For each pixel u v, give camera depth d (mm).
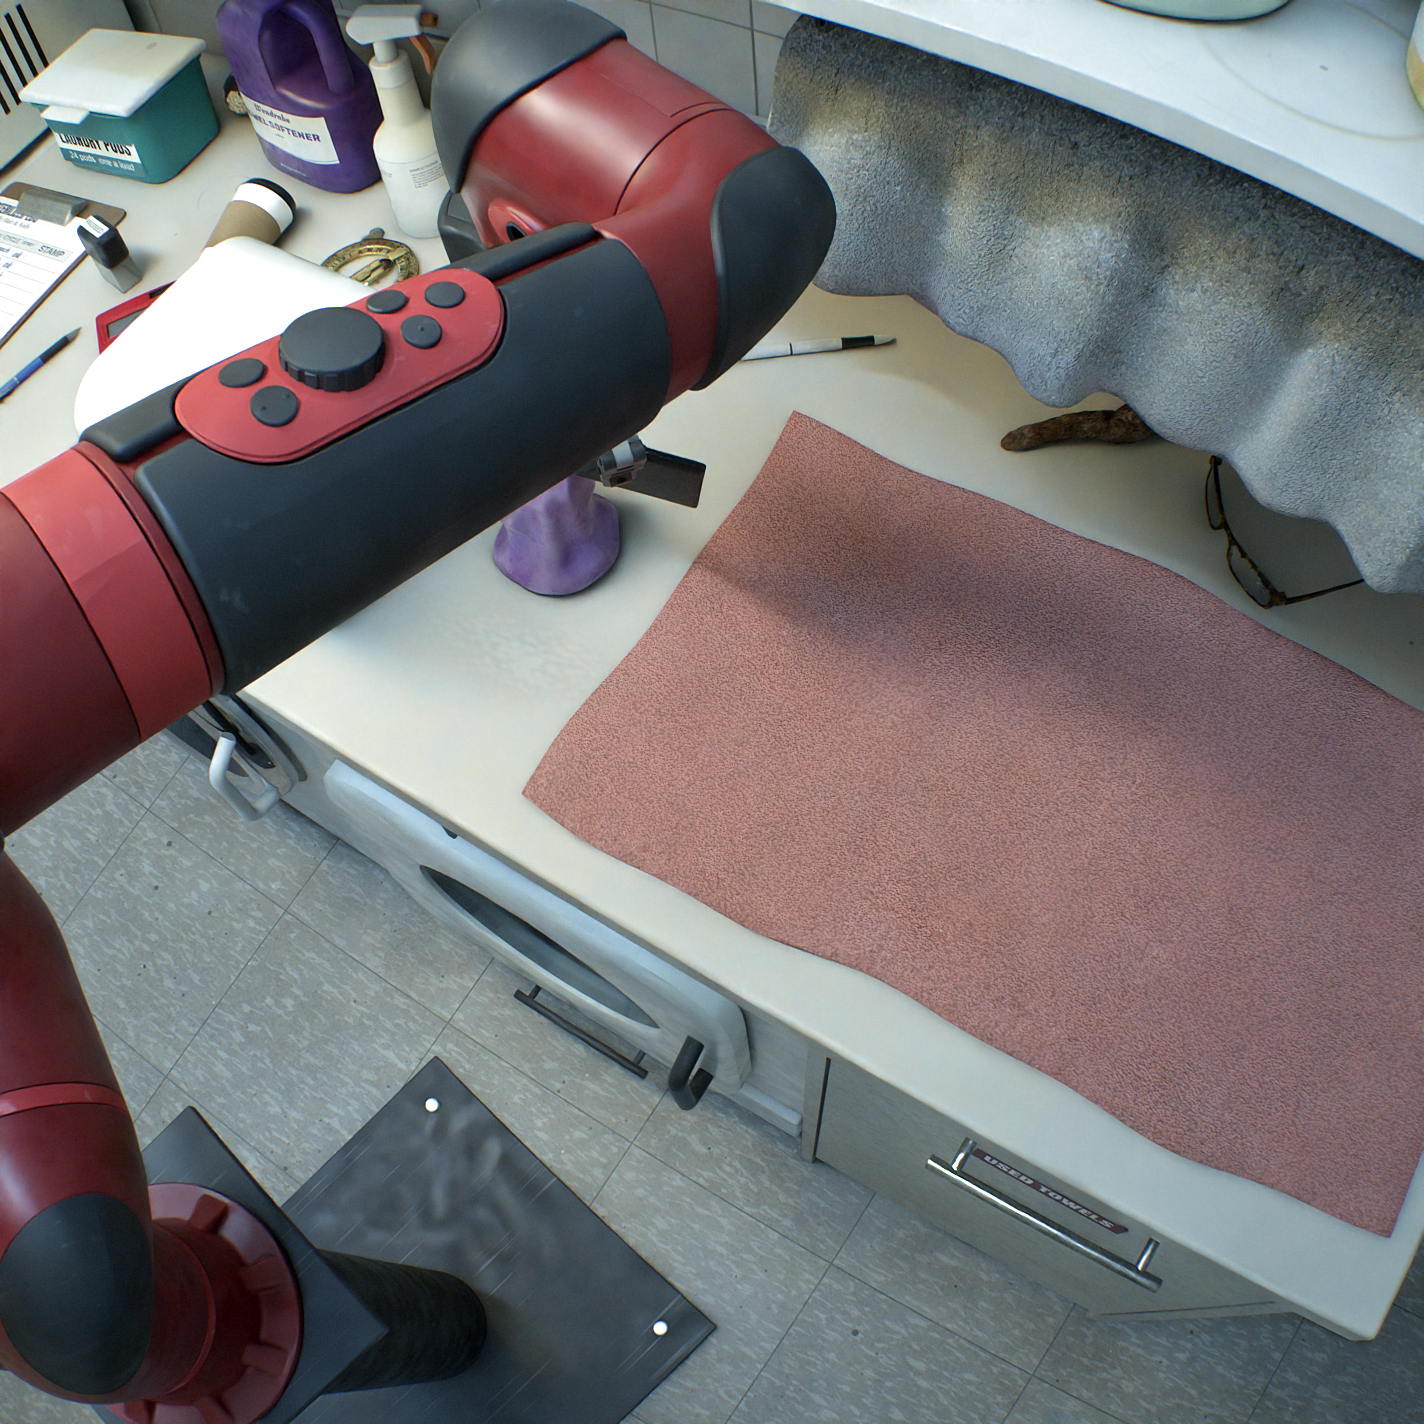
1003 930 825
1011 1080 786
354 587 378
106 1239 587
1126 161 539
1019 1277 1547
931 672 909
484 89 487
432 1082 1713
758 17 938
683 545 976
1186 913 817
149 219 1219
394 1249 1617
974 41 470
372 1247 1620
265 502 345
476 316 382
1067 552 941
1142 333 628
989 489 977
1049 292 625
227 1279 850
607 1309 1565
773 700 910
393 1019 1768
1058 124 548
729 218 436
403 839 1195
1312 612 909
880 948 826
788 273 465
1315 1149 739
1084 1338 1501
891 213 646
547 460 412
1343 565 924
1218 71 451
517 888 1118
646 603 957
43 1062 615
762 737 898
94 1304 577
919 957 821
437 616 968
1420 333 505
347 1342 875
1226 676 888
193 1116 958
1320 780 847
